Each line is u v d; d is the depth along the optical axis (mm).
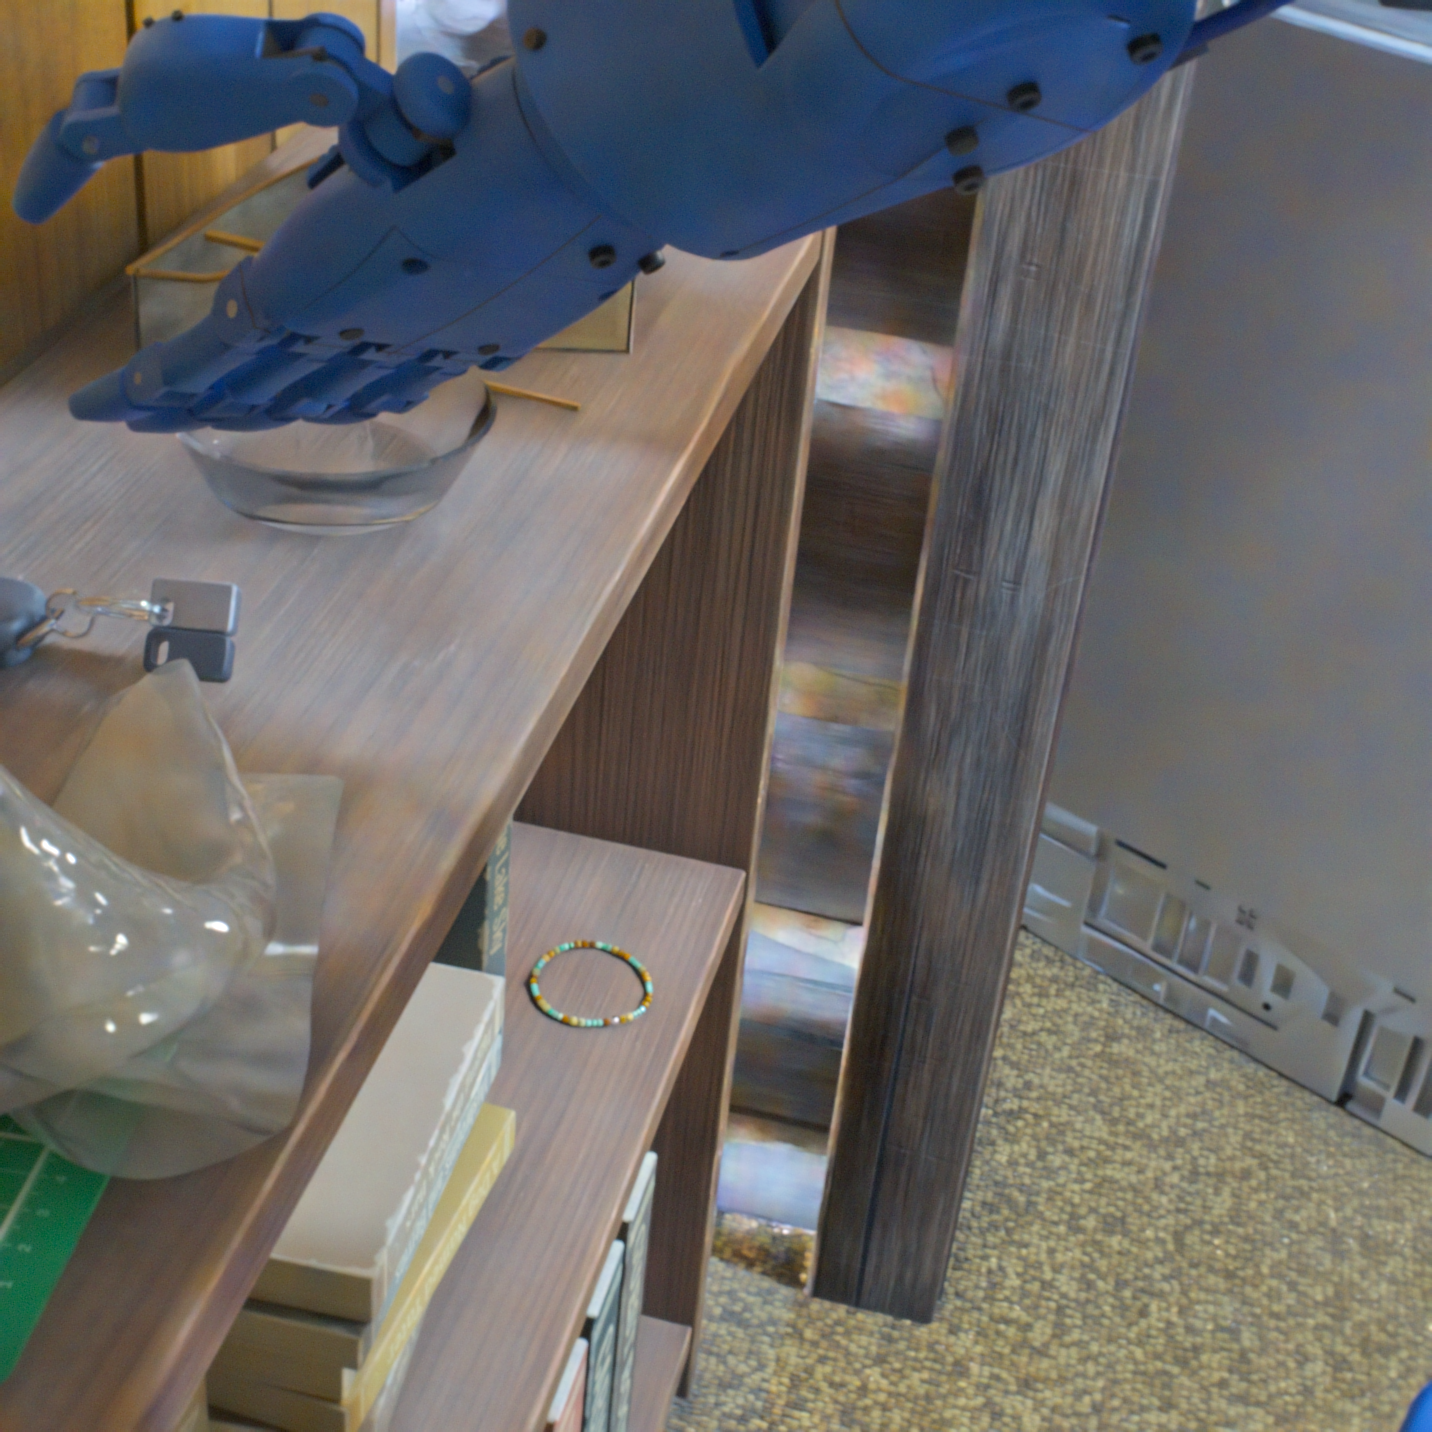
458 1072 896
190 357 524
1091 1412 1476
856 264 1173
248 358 522
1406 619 1549
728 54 404
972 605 1229
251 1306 820
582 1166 1021
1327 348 1512
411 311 500
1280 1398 1501
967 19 373
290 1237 816
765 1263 1559
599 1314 1075
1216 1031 1803
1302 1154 1700
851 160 409
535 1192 1005
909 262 1165
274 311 497
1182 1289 1575
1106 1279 1576
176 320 814
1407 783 1598
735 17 402
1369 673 1585
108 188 870
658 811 1211
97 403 553
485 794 619
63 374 810
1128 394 1170
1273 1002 1751
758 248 451
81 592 687
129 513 730
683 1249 1382
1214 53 1487
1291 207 1491
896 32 375
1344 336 1501
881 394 1234
